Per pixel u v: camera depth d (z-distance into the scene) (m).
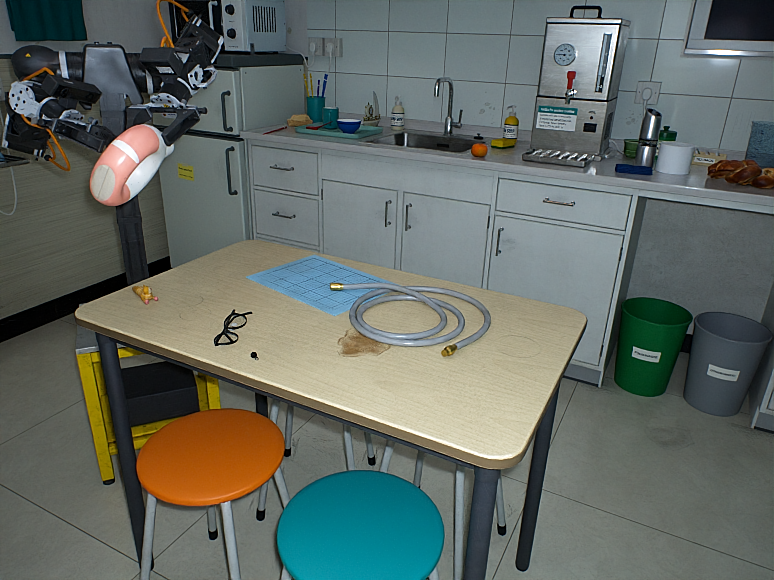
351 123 2.625
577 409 2.237
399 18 2.774
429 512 1.121
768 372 2.078
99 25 2.683
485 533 0.929
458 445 0.851
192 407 1.873
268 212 2.822
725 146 2.336
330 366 1.042
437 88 2.524
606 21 2.104
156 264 3.258
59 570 1.507
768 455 2.018
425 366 1.051
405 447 2.000
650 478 1.893
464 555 1.589
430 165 2.349
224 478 1.190
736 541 1.662
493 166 2.194
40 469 1.847
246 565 1.538
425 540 1.059
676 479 1.893
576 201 2.130
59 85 1.095
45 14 2.383
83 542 1.591
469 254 2.401
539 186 2.175
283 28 2.944
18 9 2.283
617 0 2.339
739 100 2.263
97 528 1.637
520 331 1.189
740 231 2.397
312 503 1.134
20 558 1.537
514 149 2.465
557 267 2.247
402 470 1.893
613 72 2.158
